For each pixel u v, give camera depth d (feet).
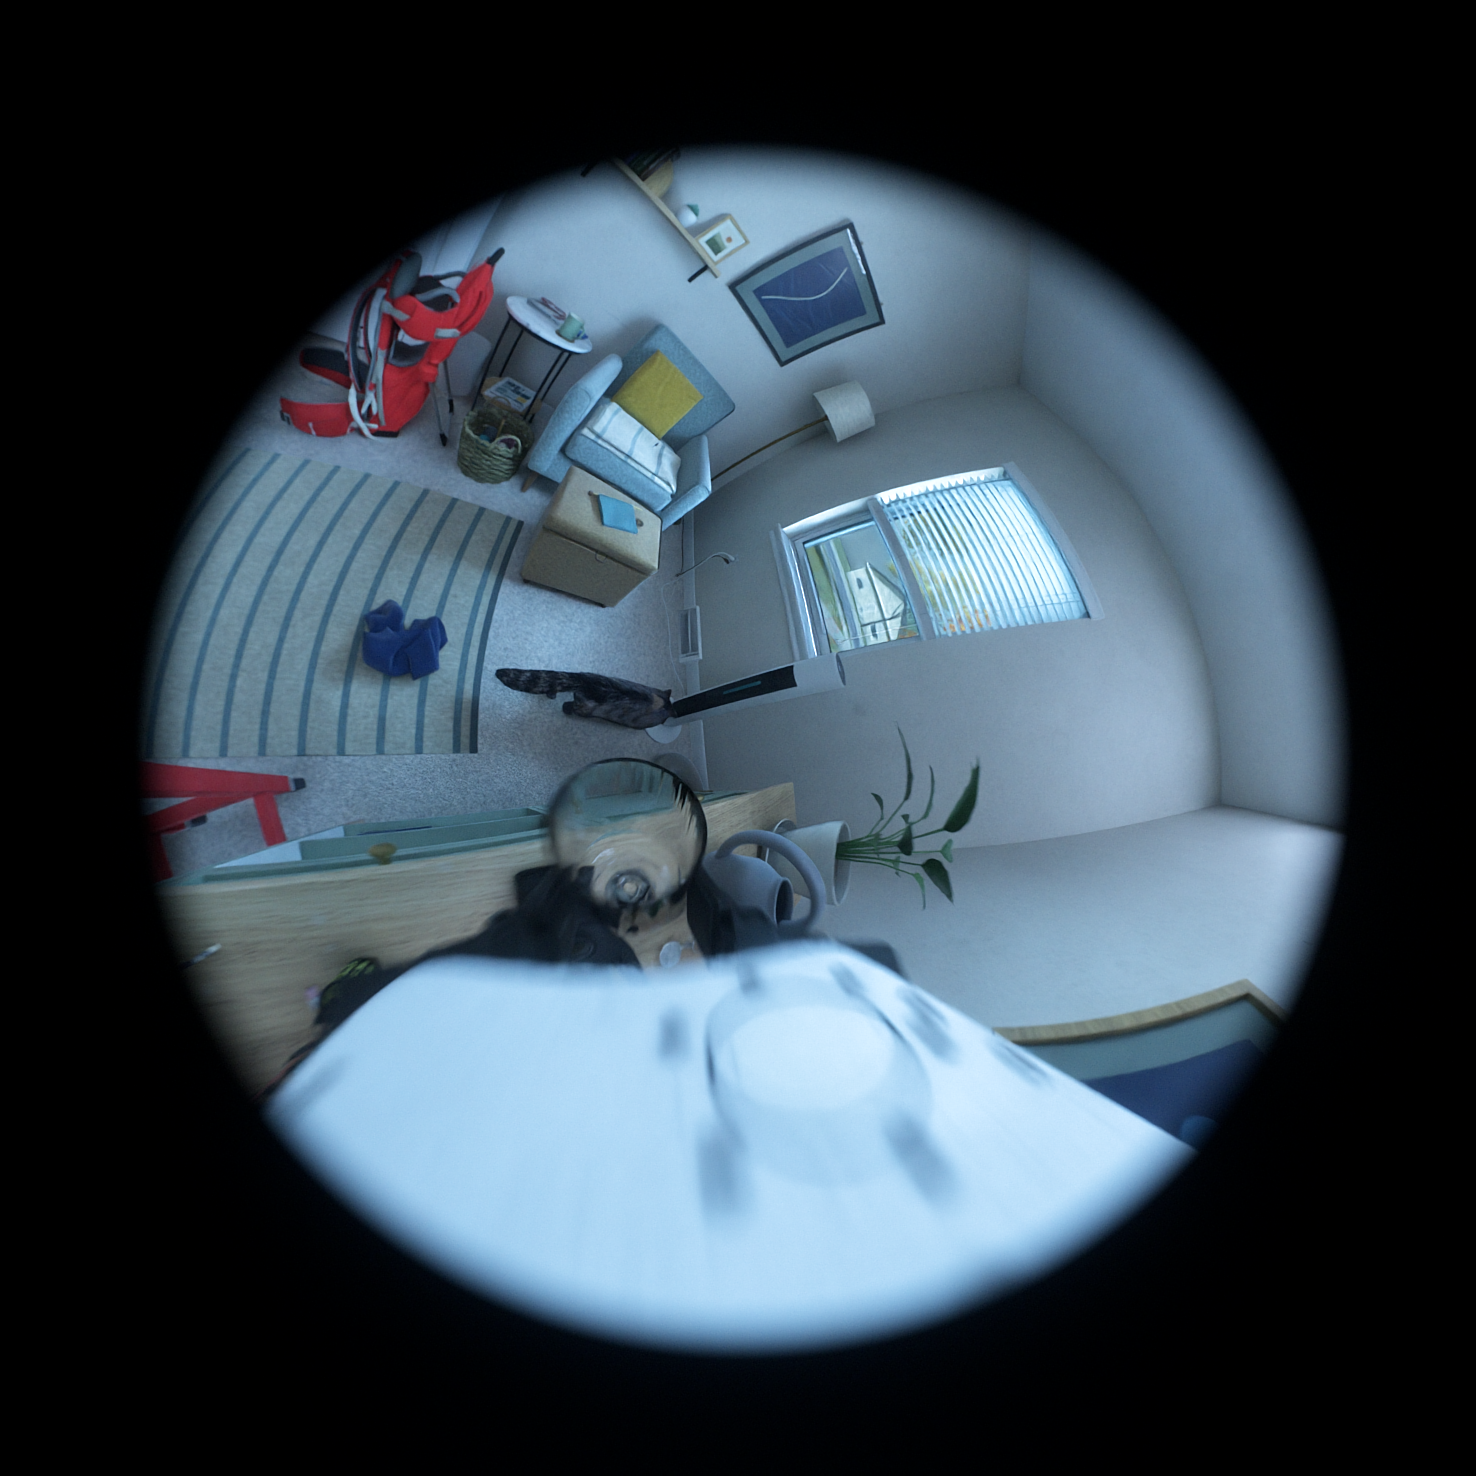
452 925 0.343
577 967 0.526
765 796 1.819
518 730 2.400
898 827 3.004
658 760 3.894
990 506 1.889
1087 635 1.400
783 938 0.224
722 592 4.583
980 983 0.743
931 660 2.728
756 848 1.647
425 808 1.404
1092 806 1.458
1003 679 2.198
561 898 0.226
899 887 2.094
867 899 2.038
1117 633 1.096
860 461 2.812
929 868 1.097
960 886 1.750
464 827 1.127
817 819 3.647
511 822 1.432
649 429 2.320
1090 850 1.192
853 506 3.154
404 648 1.129
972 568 2.309
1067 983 0.413
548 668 2.750
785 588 3.807
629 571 2.726
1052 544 1.474
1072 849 1.383
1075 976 0.411
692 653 4.816
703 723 4.831
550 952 0.173
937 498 2.508
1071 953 0.539
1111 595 1.041
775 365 1.627
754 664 4.209
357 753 0.832
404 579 1.042
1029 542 1.690
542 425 1.782
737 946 0.186
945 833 2.645
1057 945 0.651
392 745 1.152
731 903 0.255
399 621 1.029
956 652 2.529
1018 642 2.024
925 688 2.799
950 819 1.125
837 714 3.479
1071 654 1.588
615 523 2.141
